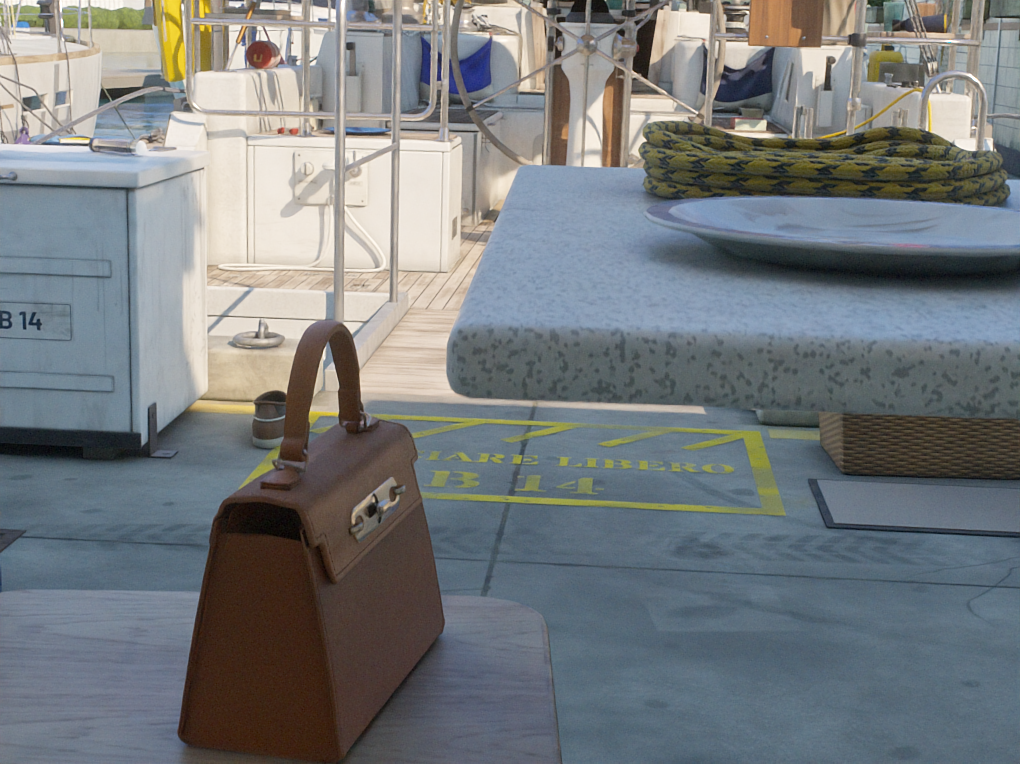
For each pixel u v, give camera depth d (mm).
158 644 1030
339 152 3820
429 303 5137
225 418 3575
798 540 2823
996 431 3218
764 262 697
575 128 6954
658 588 2559
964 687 2201
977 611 2496
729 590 2559
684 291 612
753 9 5501
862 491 3116
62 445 3187
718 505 3020
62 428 3184
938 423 3215
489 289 604
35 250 3114
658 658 2272
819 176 892
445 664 1011
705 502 3037
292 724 872
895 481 3219
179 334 3423
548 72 7109
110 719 918
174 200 3339
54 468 3141
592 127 6942
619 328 535
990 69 11710
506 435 3496
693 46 8426
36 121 11258
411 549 1005
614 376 533
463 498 3018
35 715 920
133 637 1040
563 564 2661
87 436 3179
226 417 3584
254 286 5374
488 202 7814
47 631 1046
